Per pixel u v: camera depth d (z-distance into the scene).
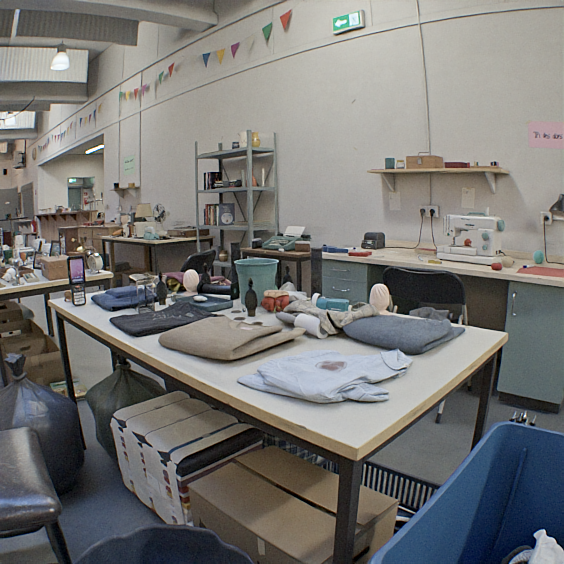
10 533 0.785
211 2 4.723
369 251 2.958
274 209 4.480
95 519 1.406
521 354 2.165
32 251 3.633
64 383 2.622
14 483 0.865
